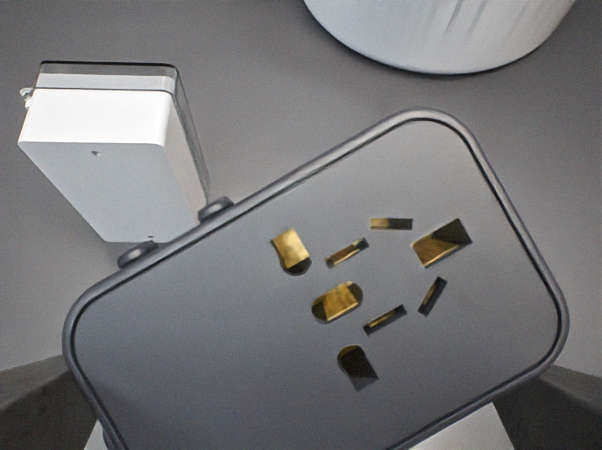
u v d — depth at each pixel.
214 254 0.074
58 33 0.407
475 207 0.075
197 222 0.302
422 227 0.075
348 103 0.383
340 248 0.074
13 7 0.419
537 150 0.368
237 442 0.075
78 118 0.219
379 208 0.074
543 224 0.339
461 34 0.346
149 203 0.269
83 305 0.074
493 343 0.075
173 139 0.236
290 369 0.075
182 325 0.075
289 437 0.075
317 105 0.381
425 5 0.328
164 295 0.074
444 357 0.075
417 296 0.075
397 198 0.074
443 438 0.274
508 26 0.344
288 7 0.431
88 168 0.234
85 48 0.400
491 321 0.075
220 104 0.378
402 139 0.074
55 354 0.288
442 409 0.075
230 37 0.411
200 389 0.075
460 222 0.075
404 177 0.074
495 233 0.075
